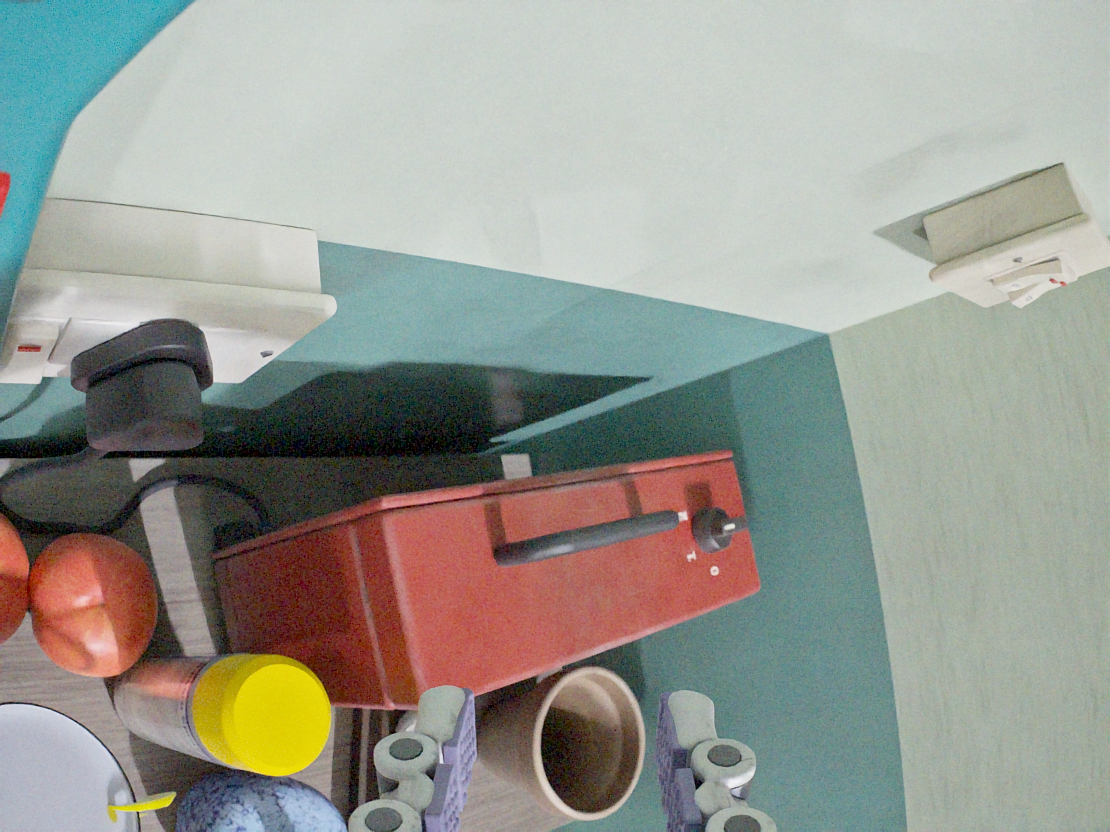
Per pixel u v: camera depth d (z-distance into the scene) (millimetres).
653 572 467
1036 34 202
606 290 396
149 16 78
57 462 360
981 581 464
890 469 512
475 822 614
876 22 200
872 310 503
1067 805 403
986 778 449
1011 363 453
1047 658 428
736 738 592
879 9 194
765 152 275
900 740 497
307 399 502
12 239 118
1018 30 201
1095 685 402
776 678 570
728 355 565
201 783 465
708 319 471
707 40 205
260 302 255
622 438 678
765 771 572
